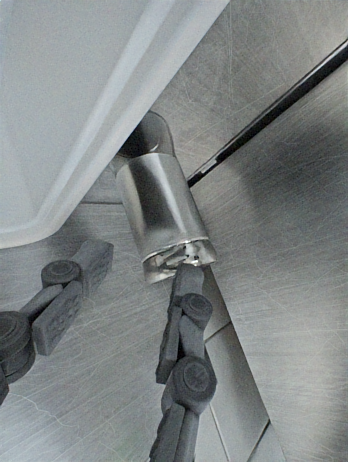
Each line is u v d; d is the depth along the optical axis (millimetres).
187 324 72
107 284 216
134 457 173
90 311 195
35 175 95
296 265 201
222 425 263
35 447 140
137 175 136
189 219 133
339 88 168
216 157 252
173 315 74
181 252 123
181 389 54
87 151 71
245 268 239
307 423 207
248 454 271
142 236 132
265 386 234
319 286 189
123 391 187
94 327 192
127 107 56
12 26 82
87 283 85
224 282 260
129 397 188
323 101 176
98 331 193
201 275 96
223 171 247
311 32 137
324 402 195
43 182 91
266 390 234
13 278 167
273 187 210
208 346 299
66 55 63
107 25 51
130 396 189
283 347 216
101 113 61
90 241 97
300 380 208
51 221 100
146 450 180
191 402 52
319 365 195
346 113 166
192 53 123
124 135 62
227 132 207
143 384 200
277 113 212
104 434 166
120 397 183
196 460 225
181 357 67
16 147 103
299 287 201
